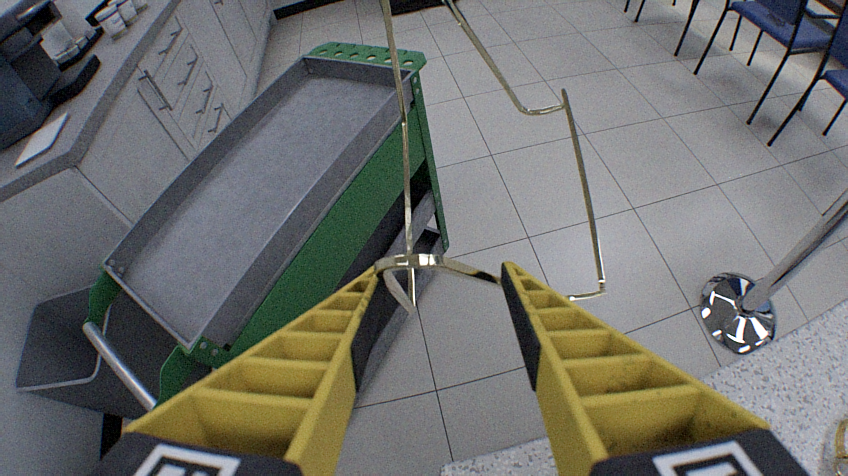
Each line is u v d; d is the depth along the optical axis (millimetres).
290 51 2617
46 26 739
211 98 1552
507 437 1069
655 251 1343
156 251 703
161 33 1184
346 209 770
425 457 1065
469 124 1863
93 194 778
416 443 1093
